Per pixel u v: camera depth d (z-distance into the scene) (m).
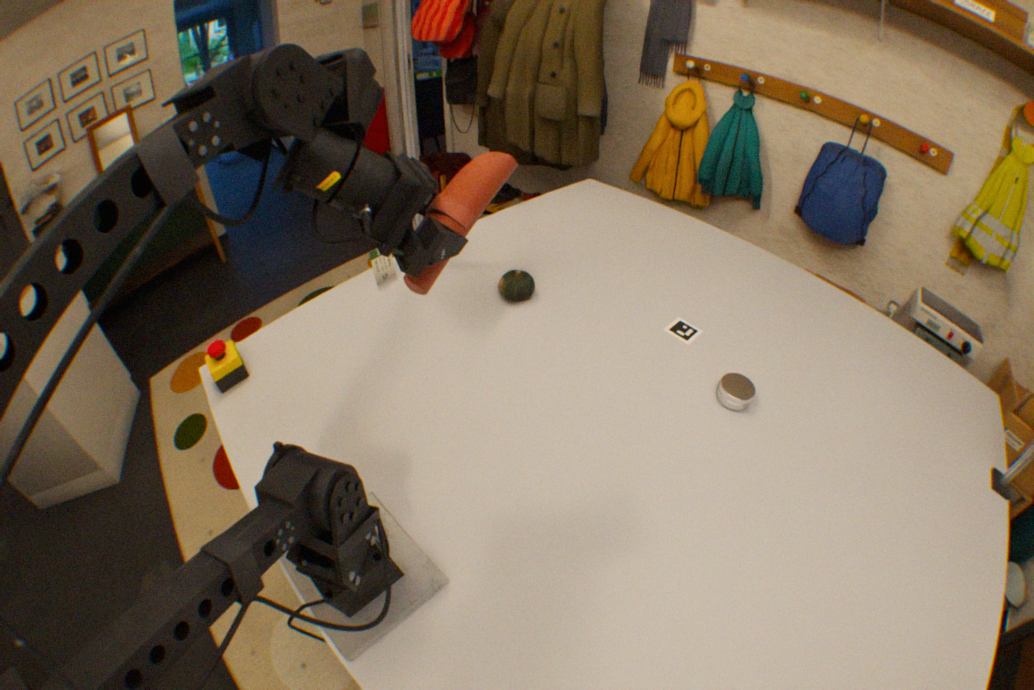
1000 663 0.618
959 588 0.388
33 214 1.039
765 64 1.092
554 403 0.656
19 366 0.067
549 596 0.444
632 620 0.423
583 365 0.718
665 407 0.658
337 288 0.861
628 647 0.400
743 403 0.642
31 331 0.073
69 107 0.981
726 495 0.545
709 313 0.843
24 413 0.650
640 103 1.527
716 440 0.614
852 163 1.030
